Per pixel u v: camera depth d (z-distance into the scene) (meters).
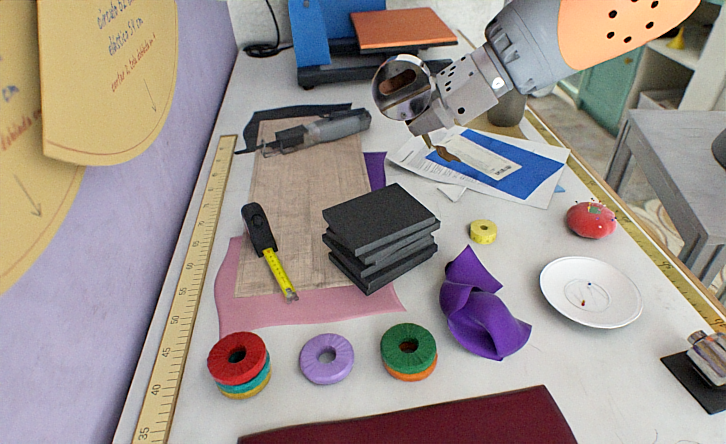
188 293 0.602
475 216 0.708
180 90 0.852
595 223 0.635
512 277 0.603
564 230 0.672
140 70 0.500
